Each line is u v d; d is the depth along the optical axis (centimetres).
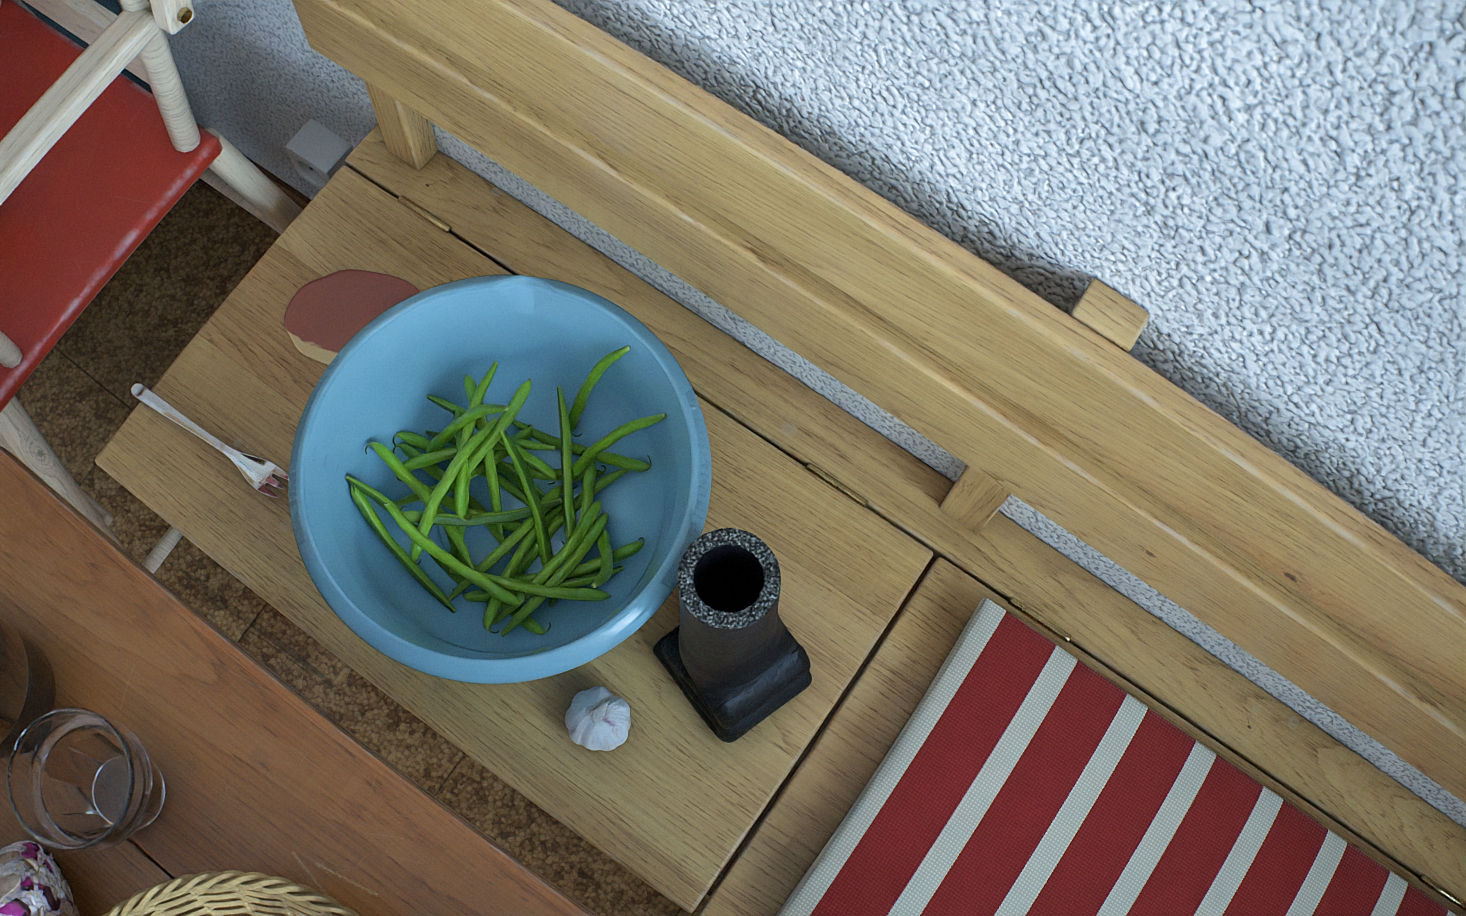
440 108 98.4
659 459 107.1
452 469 103.6
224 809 73.9
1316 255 60.8
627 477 110.5
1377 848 104.2
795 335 94.2
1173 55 56.0
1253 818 100.2
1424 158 51.0
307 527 95.1
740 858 102.2
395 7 87.9
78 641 76.5
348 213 118.1
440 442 107.1
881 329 87.1
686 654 95.2
